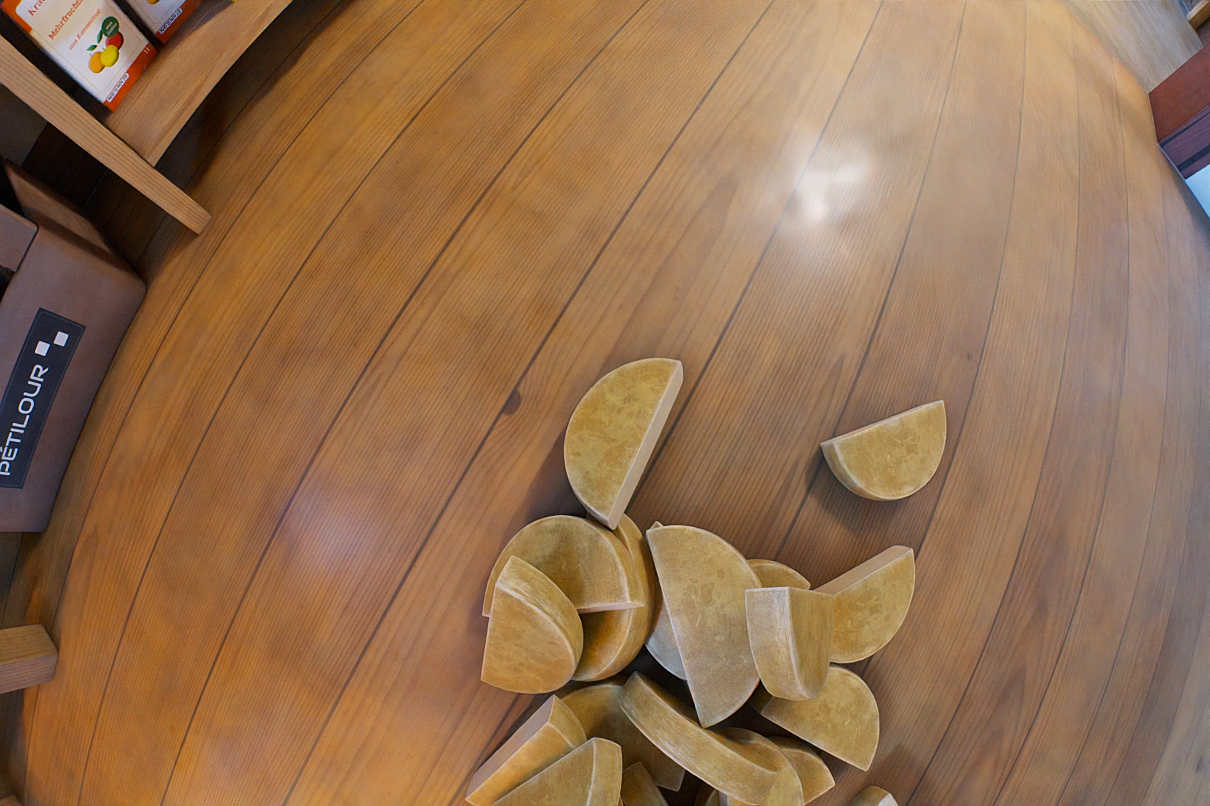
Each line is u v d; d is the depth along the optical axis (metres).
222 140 0.459
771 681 0.248
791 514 0.385
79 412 0.381
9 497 0.306
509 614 0.279
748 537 0.382
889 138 0.456
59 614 0.353
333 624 0.366
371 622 0.368
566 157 0.443
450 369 0.406
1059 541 0.376
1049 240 0.440
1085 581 0.366
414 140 0.449
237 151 0.454
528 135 0.449
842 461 0.365
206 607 0.365
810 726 0.325
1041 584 0.368
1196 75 0.374
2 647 0.269
